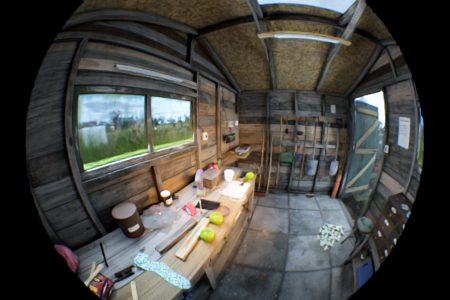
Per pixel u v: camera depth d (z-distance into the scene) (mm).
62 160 214
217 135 1747
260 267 808
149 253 365
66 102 202
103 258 185
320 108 1779
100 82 373
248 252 1048
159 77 755
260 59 1356
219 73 1711
